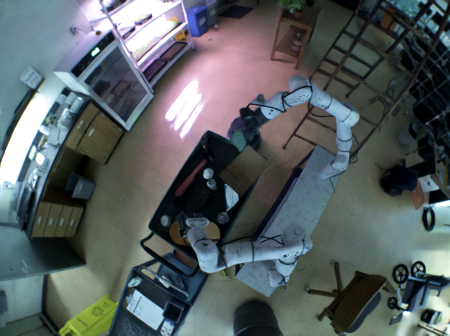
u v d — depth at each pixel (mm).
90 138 1555
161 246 1825
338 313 973
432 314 1081
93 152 1686
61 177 1724
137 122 2191
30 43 507
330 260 1724
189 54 2476
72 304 1612
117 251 1816
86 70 1073
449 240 1560
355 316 794
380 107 2168
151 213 1910
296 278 1702
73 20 791
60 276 1713
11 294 818
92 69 1131
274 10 2881
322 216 1840
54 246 1527
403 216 1769
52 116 1188
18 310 863
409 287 1255
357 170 1942
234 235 1834
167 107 2220
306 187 1230
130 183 1998
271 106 590
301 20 1547
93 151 1679
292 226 564
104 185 2007
